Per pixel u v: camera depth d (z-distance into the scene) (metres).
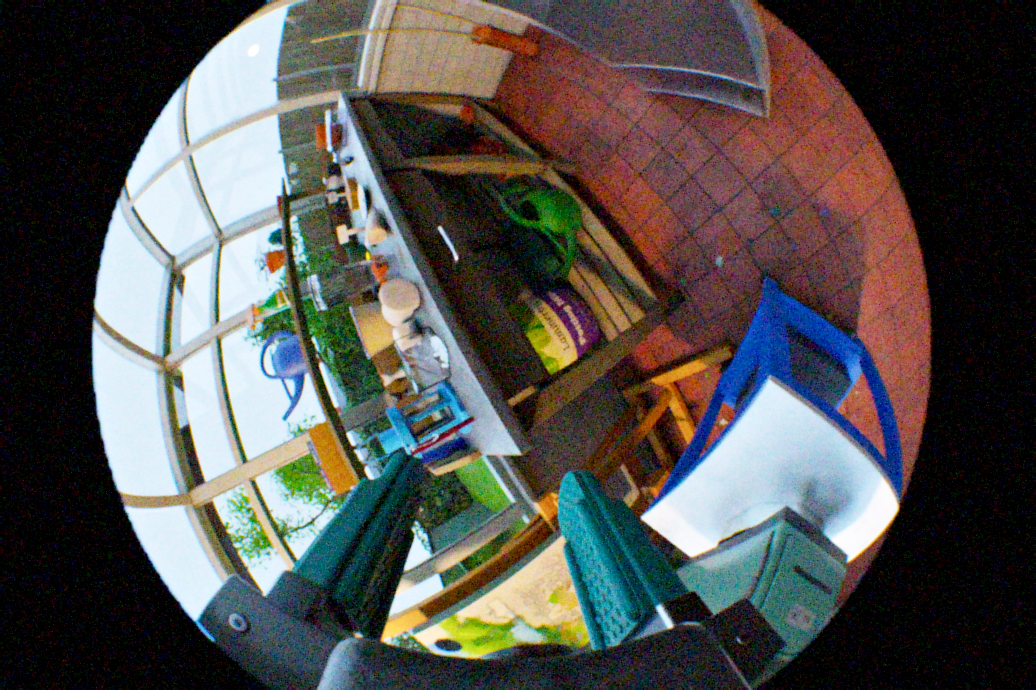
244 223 0.834
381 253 0.638
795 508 0.154
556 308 0.934
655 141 0.674
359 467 0.661
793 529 0.114
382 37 0.465
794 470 0.167
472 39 0.622
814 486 0.138
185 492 0.324
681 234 0.780
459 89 0.960
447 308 0.430
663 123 0.610
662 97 0.548
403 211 0.518
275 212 0.941
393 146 0.612
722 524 0.272
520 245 1.189
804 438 0.156
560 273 1.045
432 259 0.498
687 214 0.727
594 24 0.243
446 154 1.162
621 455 0.775
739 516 0.235
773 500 0.193
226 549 0.385
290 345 0.640
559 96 0.840
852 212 0.209
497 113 1.149
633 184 0.836
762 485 0.209
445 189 1.438
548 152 1.058
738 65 0.169
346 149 0.700
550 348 0.878
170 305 0.520
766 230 0.515
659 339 1.035
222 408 0.578
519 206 0.844
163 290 0.468
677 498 0.345
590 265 0.939
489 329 0.487
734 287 0.689
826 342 0.339
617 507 0.070
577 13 0.213
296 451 0.683
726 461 0.256
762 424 0.205
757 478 0.216
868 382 0.184
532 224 0.796
